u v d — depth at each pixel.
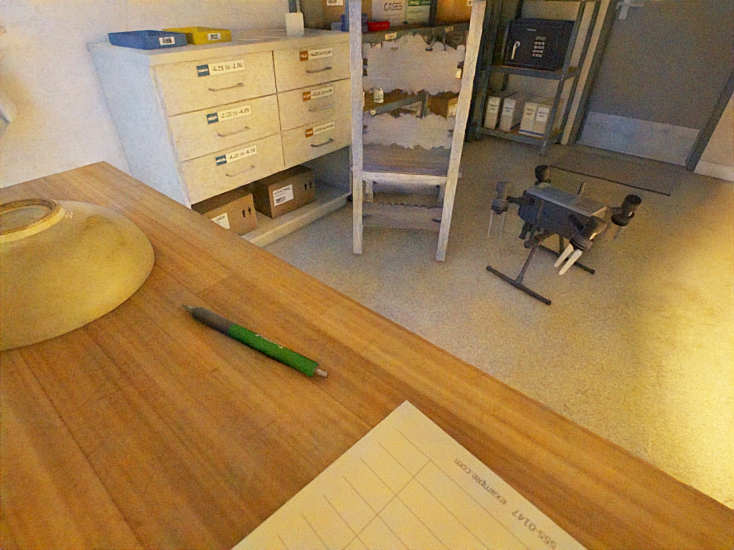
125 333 0.302
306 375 0.270
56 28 1.429
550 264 1.922
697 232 2.185
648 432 1.194
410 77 1.450
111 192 0.507
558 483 0.212
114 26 1.561
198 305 0.329
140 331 0.304
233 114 1.559
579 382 1.347
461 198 2.515
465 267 1.898
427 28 2.396
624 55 2.929
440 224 1.824
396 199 2.498
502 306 1.668
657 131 3.001
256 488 0.209
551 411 0.248
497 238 2.118
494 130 3.319
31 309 0.284
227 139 1.582
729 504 1.024
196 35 1.448
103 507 0.200
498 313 1.632
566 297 1.718
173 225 0.438
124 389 0.260
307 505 0.200
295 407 0.250
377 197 2.520
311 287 0.349
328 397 0.256
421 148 1.915
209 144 1.531
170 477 0.213
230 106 1.538
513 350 1.466
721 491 1.051
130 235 0.355
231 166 1.644
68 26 1.453
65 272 0.298
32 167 1.531
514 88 3.461
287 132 1.801
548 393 1.311
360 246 1.948
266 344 0.280
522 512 0.198
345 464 0.218
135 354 0.285
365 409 0.249
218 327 0.297
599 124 3.229
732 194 2.599
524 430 0.237
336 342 0.296
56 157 1.579
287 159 1.862
